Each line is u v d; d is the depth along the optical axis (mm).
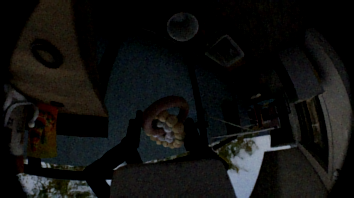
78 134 184
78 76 66
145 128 97
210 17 576
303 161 968
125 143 69
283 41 619
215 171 63
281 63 802
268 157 2346
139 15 508
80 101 120
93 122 226
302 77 554
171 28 561
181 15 559
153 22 598
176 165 58
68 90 81
